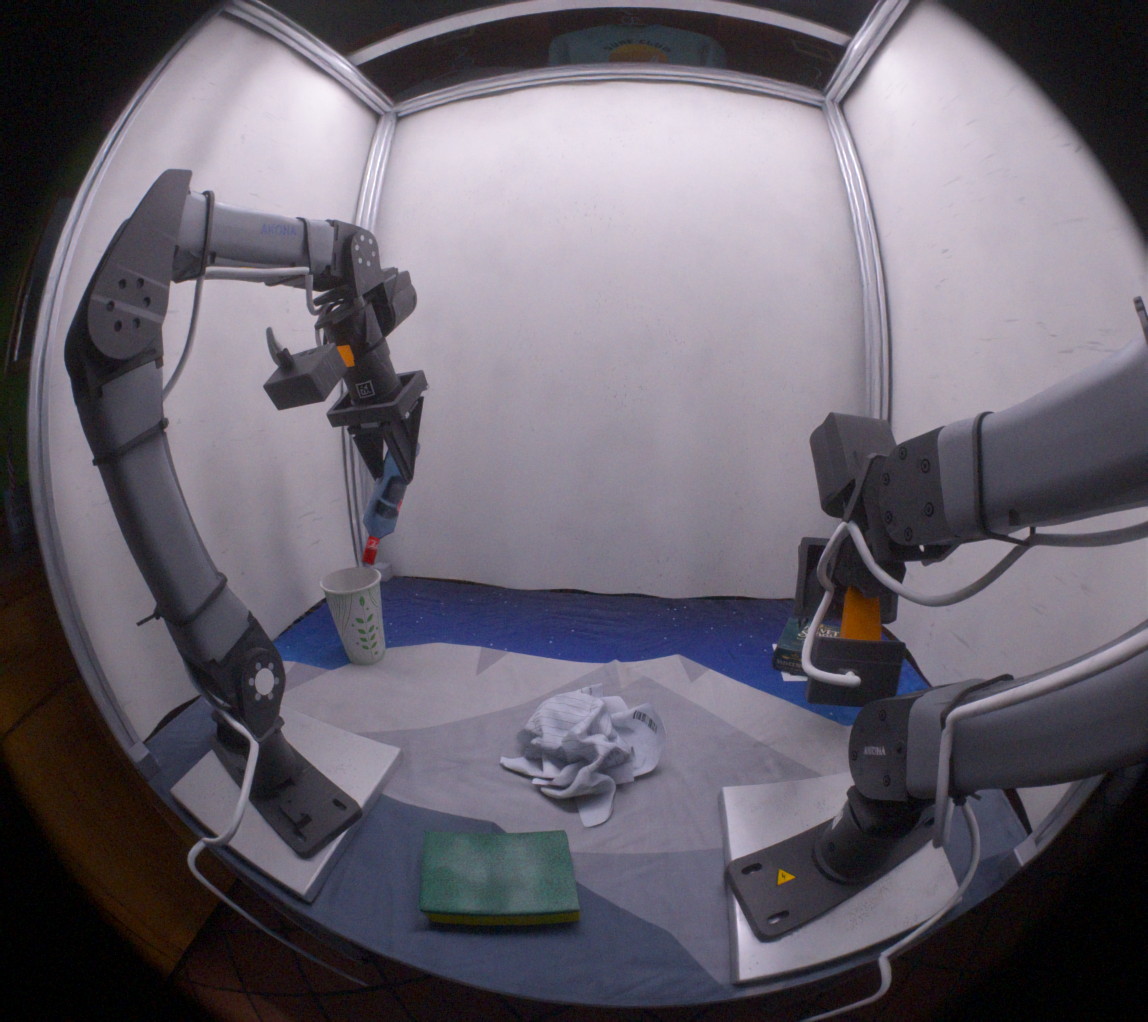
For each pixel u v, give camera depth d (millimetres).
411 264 596
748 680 446
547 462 653
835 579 278
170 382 169
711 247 532
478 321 614
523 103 485
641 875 213
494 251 579
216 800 185
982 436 115
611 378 607
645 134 488
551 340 606
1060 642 161
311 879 156
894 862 147
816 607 332
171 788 175
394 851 216
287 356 281
